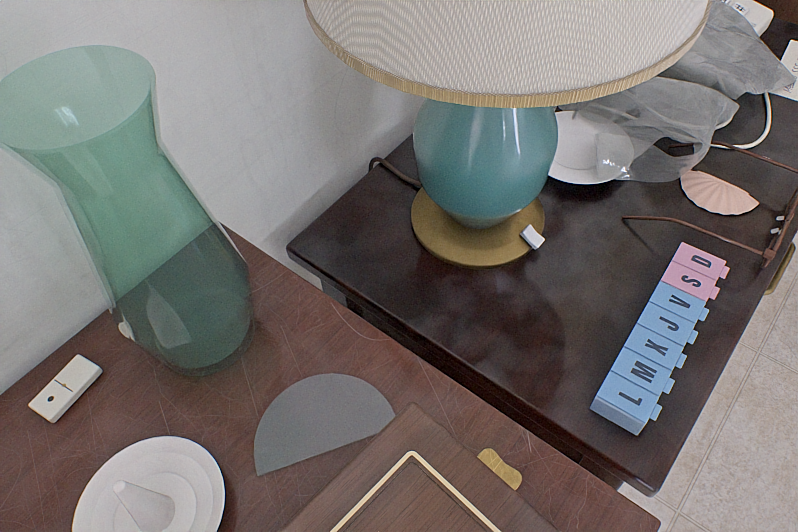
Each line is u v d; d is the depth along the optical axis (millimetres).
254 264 510
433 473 320
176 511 387
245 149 550
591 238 613
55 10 362
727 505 1136
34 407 430
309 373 447
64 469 411
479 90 344
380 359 451
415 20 332
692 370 522
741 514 1126
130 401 439
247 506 391
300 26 529
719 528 1113
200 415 430
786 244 599
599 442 488
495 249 590
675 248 601
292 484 399
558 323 556
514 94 343
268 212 622
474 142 486
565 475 395
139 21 408
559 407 507
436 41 334
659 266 589
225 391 441
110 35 397
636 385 490
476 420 420
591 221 627
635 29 333
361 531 305
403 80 354
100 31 390
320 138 631
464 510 309
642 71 351
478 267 590
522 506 309
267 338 466
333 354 455
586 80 342
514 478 360
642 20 332
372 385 439
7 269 420
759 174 657
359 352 455
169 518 381
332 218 644
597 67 339
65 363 460
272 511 389
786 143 683
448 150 499
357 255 613
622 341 542
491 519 306
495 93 344
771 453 1190
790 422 1226
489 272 593
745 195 630
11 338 450
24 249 423
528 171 504
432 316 566
